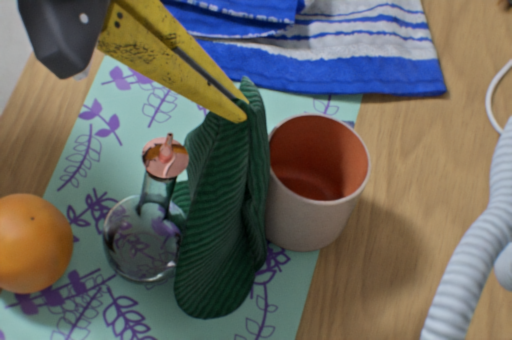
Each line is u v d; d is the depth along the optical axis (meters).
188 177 0.907
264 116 0.866
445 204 1.012
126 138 0.989
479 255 0.653
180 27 0.811
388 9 1.082
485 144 1.053
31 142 0.972
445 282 0.649
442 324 0.639
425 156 1.034
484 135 1.058
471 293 0.644
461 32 1.115
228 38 1.054
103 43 0.765
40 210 0.870
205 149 0.874
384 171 1.019
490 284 0.980
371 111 1.049
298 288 0.946
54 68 0.733
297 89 1.038
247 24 1.048
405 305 0.956
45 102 0.994
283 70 1.048
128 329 0.902
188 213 0.874
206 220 0.872
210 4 1.037
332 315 0.940
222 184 0.861
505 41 1.119
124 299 0.914
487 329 0.958
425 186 1.018
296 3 1.053
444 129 1.053
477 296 0.647
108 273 0.923
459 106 1.069
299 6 1.054
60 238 0.868
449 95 1.074
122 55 0.774
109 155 0.978
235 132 0.851
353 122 1.039
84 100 1.002
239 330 0.918
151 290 0.922
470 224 1.007
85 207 0.949
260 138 0.857
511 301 0.975
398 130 1.044
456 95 1.075
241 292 0.929
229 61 1.040
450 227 1.001
